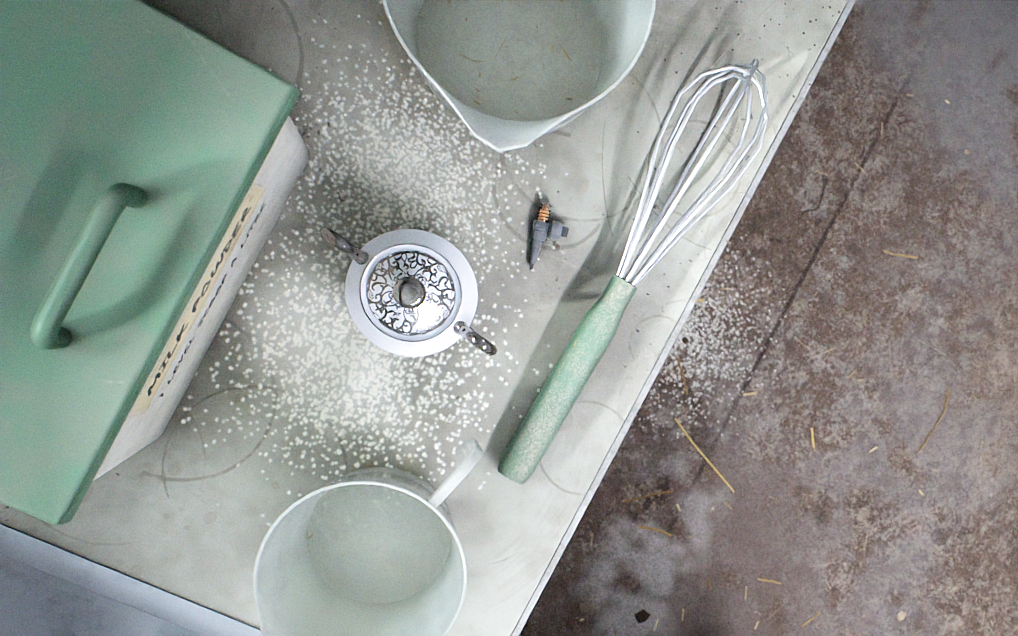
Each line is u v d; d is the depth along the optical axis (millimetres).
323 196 754
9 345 536
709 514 1792
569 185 797
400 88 758
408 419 788
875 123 1780
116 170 538
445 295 710
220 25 724
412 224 772
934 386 1868
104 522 745
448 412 795
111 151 536
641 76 800
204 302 636
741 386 1778
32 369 540
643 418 1742
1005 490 1930
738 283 1754
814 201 1770
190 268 552
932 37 1786
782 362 1791
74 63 527
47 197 532
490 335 796
